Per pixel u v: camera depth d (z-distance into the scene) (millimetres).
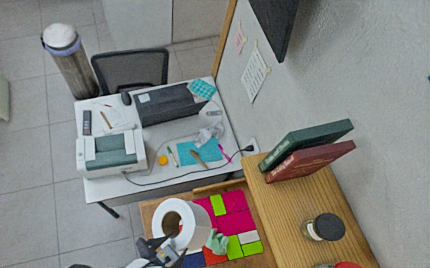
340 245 688
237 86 1304
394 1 498
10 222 2038
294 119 894
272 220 712
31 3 2911
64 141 2289
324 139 596
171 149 1443
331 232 613
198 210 744
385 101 559
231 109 1452
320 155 569
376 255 674
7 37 2731
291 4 580
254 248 1100
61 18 2825
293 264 672
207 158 1420
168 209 751
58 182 2155
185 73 2547
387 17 517
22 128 2338
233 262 1082
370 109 599
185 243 690
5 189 2135
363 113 619
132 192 1356
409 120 519
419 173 522
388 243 630
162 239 669
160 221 757
